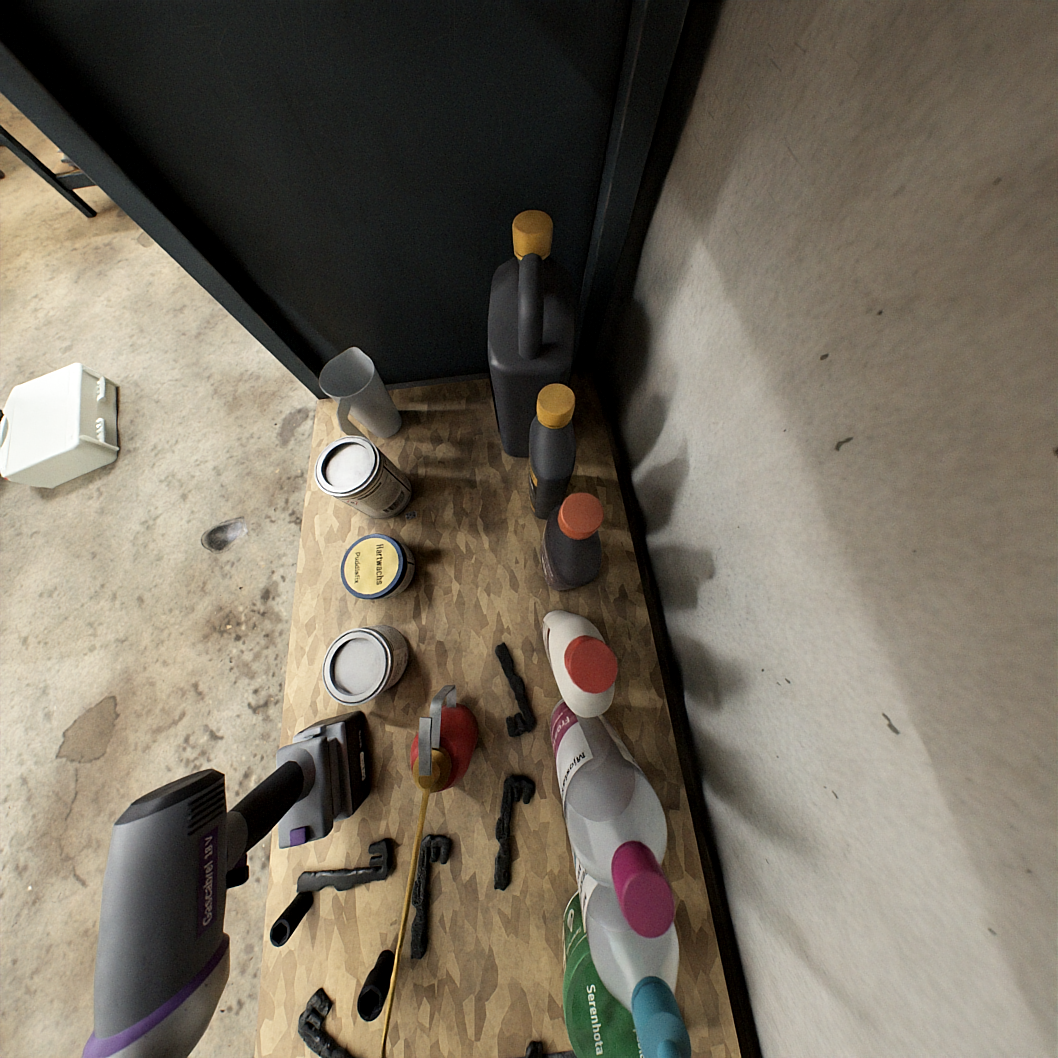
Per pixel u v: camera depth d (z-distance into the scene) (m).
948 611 0.139
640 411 0.456
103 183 0.256
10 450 0.688
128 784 0.544
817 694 0.213
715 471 0.301
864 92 0.143
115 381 0.847
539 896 0.340
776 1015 0.283
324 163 0.289
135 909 0.168
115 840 0.178
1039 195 0.100
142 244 1.044
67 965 0.466
